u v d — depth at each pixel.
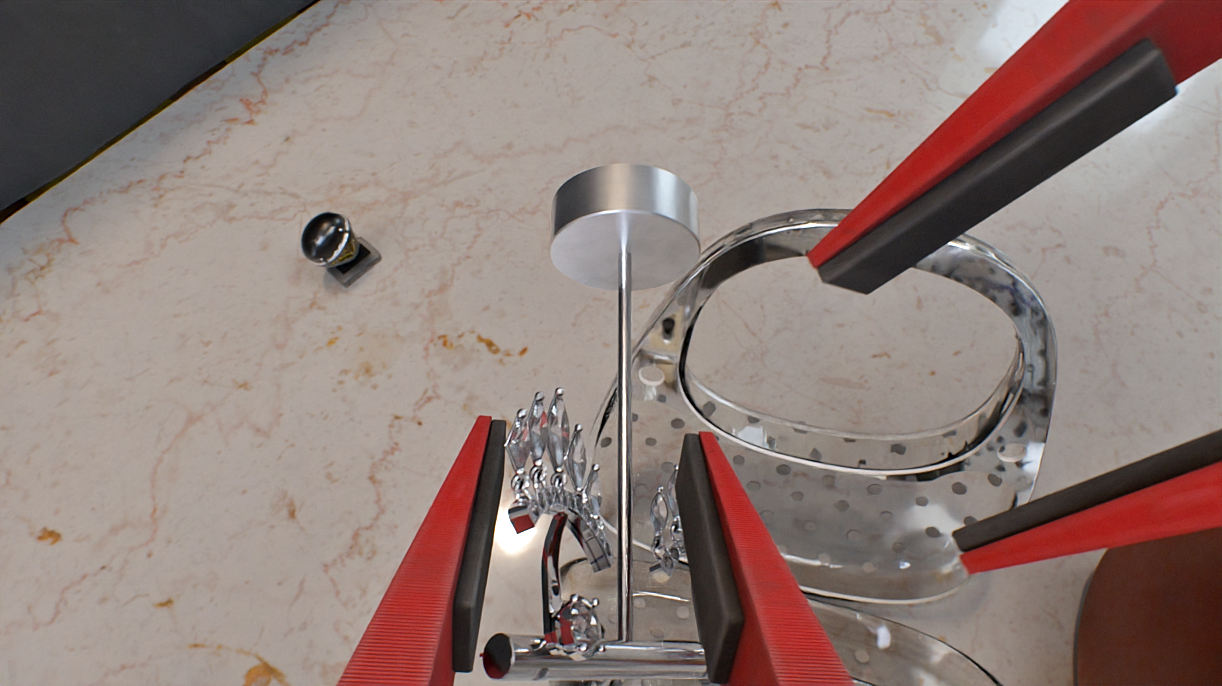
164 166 0.501
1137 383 0.433
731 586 0.072
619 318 0.107
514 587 0.380
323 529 0.392
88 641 0.367
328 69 0.542
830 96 0.533
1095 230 0.482
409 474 0.406
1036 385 0.263
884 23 0.568
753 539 0.076
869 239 0.069
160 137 0.513
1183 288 0.463
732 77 0.541
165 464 0.408
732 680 0.071
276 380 0.431
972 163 0.063
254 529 0.392
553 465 0.084
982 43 0.559
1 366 0.434
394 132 0.516
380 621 0.060
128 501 0.398
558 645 0.073
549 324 0.448
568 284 0.461
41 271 0.463
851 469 0.311
